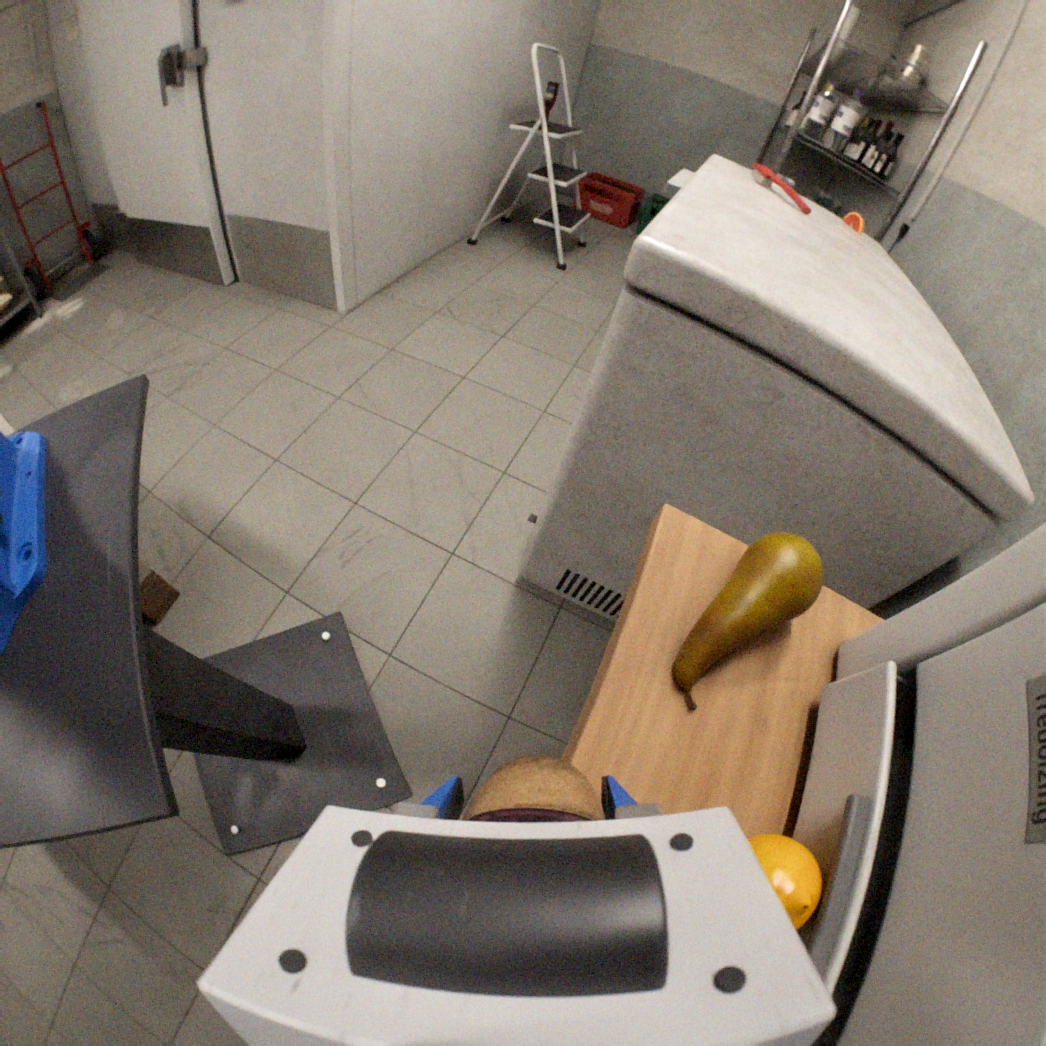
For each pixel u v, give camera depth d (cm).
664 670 25.7
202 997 42.2
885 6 81.0
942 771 13.5
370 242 146.1
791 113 160.1
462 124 146.6
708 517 63.9
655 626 27.2
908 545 48.6
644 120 213.9
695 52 162.9
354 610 99.2
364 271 153.2
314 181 112.5
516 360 156.3
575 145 245.9
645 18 154.9
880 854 16.6
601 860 7.1
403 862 7.2
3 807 10.3
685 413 52.2
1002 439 38.0
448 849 7.7
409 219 159.0
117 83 77.0
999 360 51.6
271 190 119.5
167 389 124.6
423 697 91.7
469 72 125.6
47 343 128.8
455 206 183.7
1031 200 37.8
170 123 93.9
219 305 153.1
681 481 61.0
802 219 70.8
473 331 162.2
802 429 45.7
